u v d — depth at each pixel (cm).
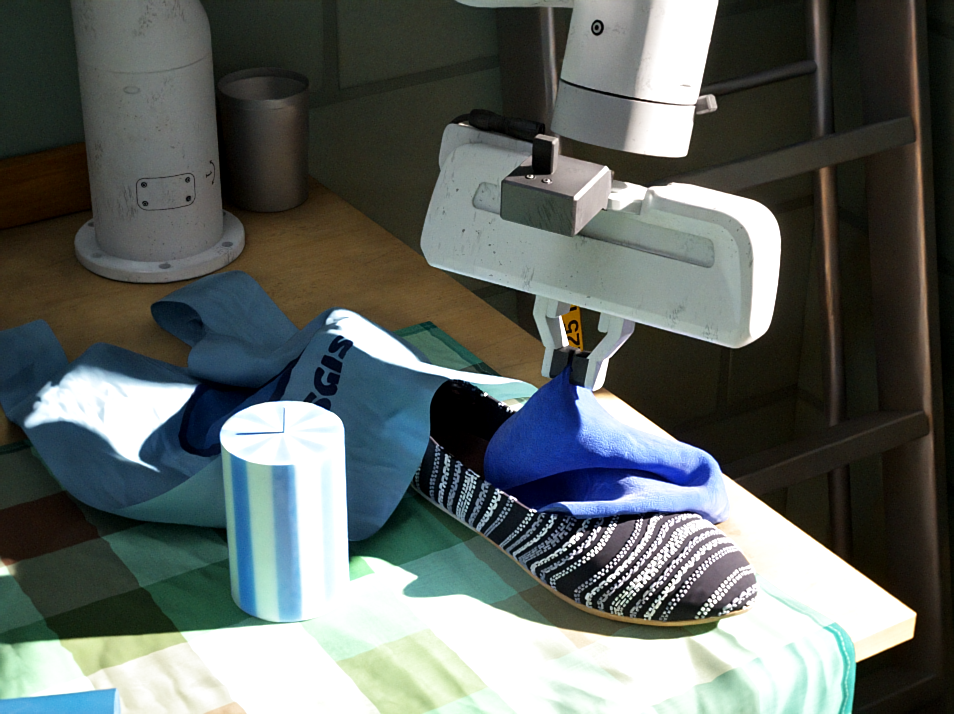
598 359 106.5
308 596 102.9
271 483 99.2
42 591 105.9
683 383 198.2
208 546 109.8
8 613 104.1
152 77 133.1
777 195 194.2
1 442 119.8
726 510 110.4
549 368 107.8
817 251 180.9
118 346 130.8
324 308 135.8
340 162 163.8
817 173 177.5
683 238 102.7
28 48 144.1
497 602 105.3
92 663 100.4
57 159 146.7
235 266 141.6
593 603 103.7
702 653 101.2
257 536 101.0
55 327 133.1
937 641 187.0
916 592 187.4
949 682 189.4
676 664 100.5
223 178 155.6
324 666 100.3
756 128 188.7
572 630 103.1
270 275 140.3
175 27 132.3
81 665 100.2
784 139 191.4
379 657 101.0
